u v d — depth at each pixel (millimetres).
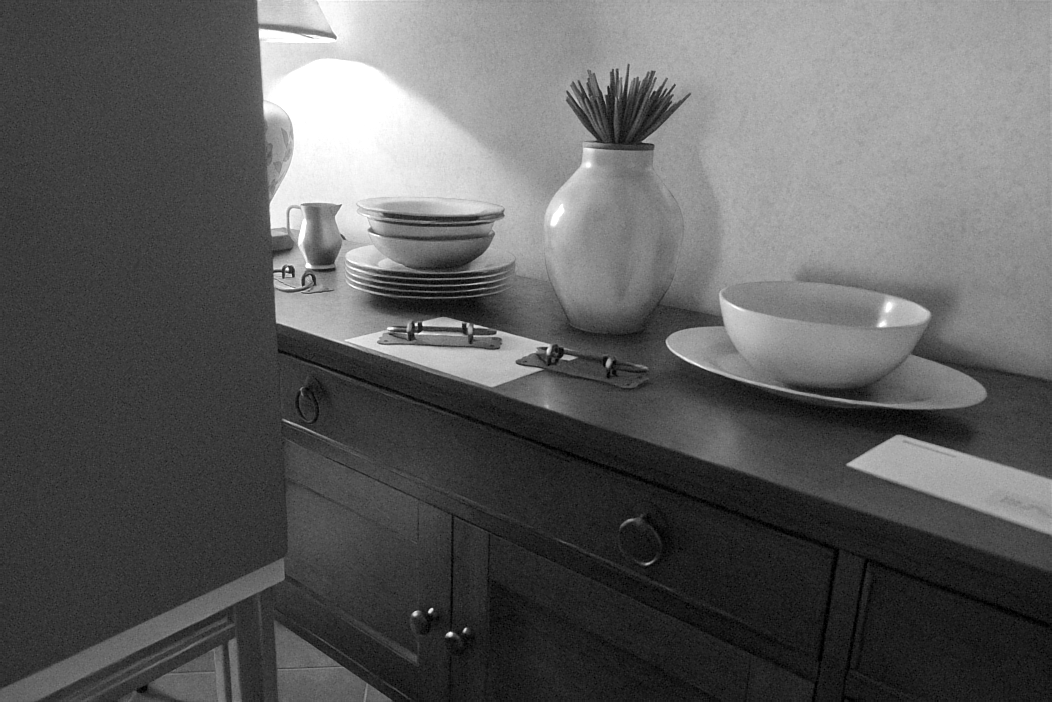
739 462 738
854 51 1079
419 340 1058
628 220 1049
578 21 1331
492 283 1291
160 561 797
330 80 1741
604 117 1045
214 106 742
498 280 1252
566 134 1390
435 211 1364
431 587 1070
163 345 752
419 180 1634
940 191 1049
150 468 768
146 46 686
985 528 638
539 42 1387
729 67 1189
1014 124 985
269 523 890
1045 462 766
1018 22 963
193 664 1924
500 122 1475
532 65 1406
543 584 938
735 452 759
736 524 761
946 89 1022
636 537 839
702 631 812
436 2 1512
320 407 1146
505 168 1489
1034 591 597
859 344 837
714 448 766
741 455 753
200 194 749
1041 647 619
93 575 748
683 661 834
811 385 890
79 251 679
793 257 1185
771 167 1179
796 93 1136
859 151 1100
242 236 791
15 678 714
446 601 1056
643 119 1091
